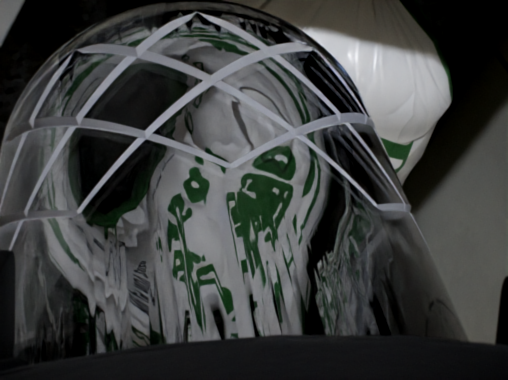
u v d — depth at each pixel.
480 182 0.691
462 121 0.713
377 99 0.554
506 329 0.216
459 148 0.711
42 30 0.626
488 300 0.669
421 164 0.737
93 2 0.624
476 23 0.692
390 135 0.567
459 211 0.701
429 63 0.572
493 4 0.687
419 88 0.565
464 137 0.709
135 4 0.631
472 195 0.695
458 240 0.697
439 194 0.718
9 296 0.216
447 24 0.687
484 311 0.670
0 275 0.207
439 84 0.575
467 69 0.709
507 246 0.664
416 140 0.579
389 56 0.559
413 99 0.563
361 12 0.561
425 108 0.568
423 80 0.567
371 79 0.553
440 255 0.708
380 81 0.554
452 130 0.719
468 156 0.704
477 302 0.675
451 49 0.698
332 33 0.550
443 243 0.708
